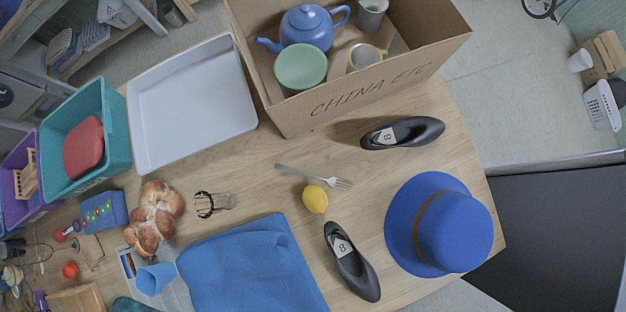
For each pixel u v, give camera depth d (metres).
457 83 1.469
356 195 0.528
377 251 0.510
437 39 0.449
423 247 0.415
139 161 0.501
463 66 1.488
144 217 0.457
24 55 0.995
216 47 0.560
